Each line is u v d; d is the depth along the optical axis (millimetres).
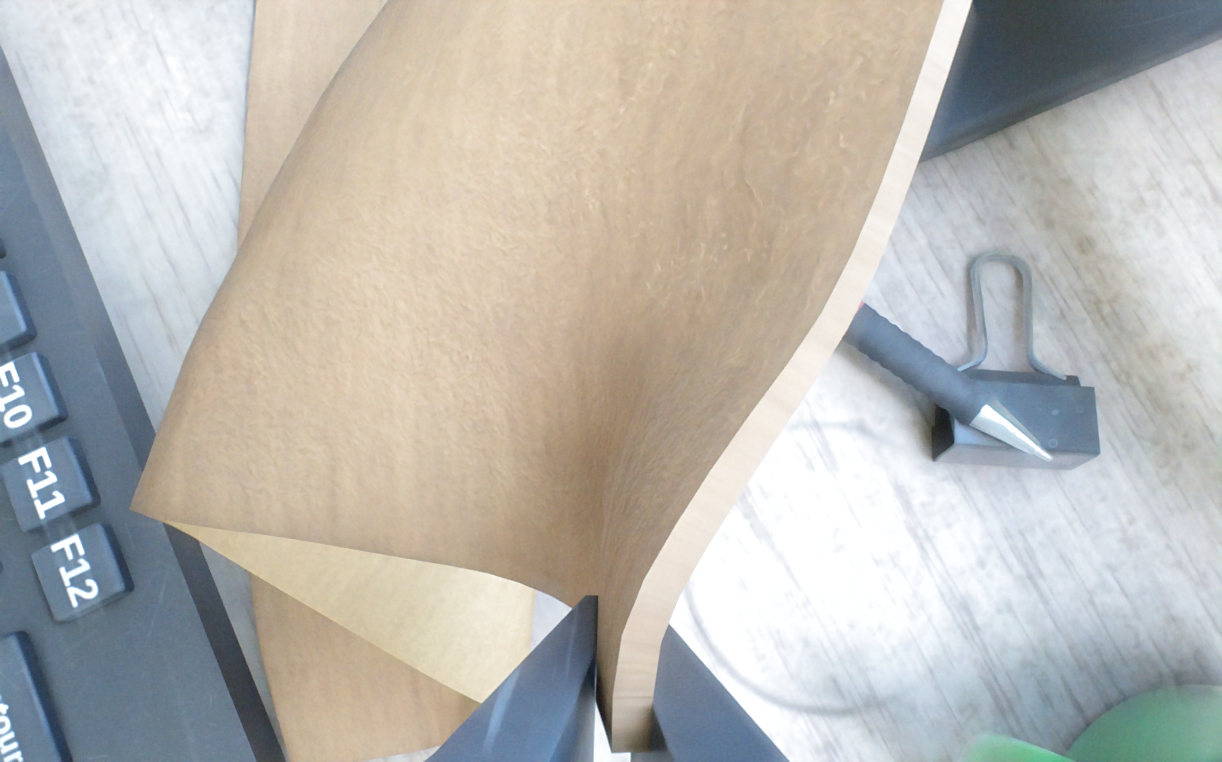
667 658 106
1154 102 264
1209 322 253
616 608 100
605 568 109
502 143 124
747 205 102
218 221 253
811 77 97
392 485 142
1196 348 252
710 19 106
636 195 115
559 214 122
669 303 111
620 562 104
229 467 145
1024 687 235
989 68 252
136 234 252
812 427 246
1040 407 232
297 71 255
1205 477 245
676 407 105
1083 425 231
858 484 243
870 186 91
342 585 177
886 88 91
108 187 254
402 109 132
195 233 252
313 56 257
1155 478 245
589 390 126
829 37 96
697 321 107
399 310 135
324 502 144
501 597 188
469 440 139
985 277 254
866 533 241
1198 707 205
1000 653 237
